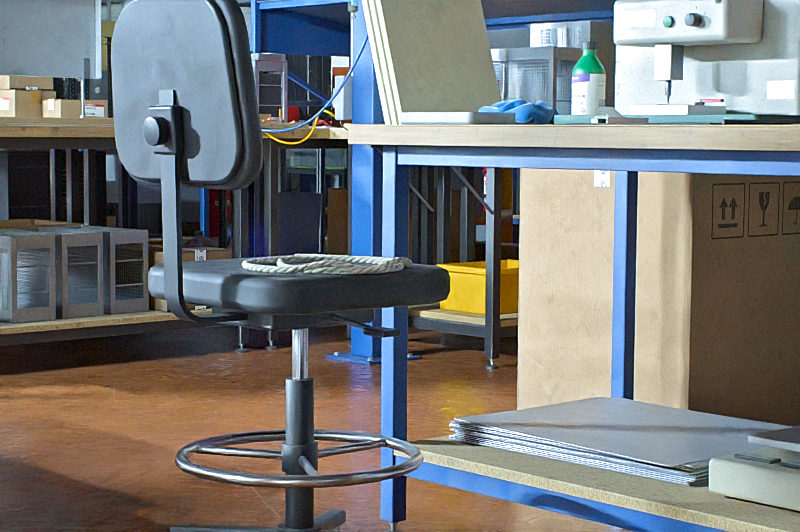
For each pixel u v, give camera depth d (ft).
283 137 20.199
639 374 12.928
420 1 18.933
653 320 12.797
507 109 11.220
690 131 8.727
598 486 9.648
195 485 12.620
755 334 13.134
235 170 8.392
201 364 19.170
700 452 10.006
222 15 8.296
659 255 12.717
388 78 18.439
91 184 22.678
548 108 11.281
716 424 10.979
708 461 9.757
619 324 12.464
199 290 8.957
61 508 11.827
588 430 10.716
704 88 10.582
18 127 17.764
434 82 18.784
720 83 10.486
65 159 26.470
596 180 13.135
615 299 12.481
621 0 10.574
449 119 10.498
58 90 26.678
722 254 12.760
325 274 8.807
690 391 12.594
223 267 9.211
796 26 10.040
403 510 11.013
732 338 12.925
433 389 17.428
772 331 13.290
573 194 13.332
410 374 18.498
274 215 20.393
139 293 19.840
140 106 8.924
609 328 13.123
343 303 8.714
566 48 19.479
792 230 13.388
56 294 19.935
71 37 19.118
